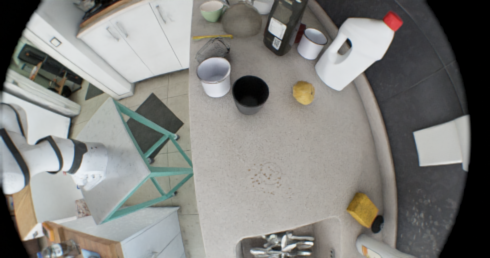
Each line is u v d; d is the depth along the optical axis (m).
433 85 0.137
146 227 0.648
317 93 0.389
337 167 0.340
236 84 0.316
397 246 0.219
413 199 0.205
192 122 0.378
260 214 0.323
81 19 0.570
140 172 0.416
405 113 0.234
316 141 0.358
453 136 0.102
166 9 0.702
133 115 0.655
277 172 0.344
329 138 0.358
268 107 0.382
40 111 0.852
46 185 0.621
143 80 1.468
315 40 0.397
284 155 0.353
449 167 0.112
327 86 0.394
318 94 0.388
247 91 0.365
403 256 0.132
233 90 0.308
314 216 0.315
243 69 0.411
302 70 0.408
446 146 0.120
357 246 0.275
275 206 0.326
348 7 0.307
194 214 1.149
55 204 0.636
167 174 0.573
